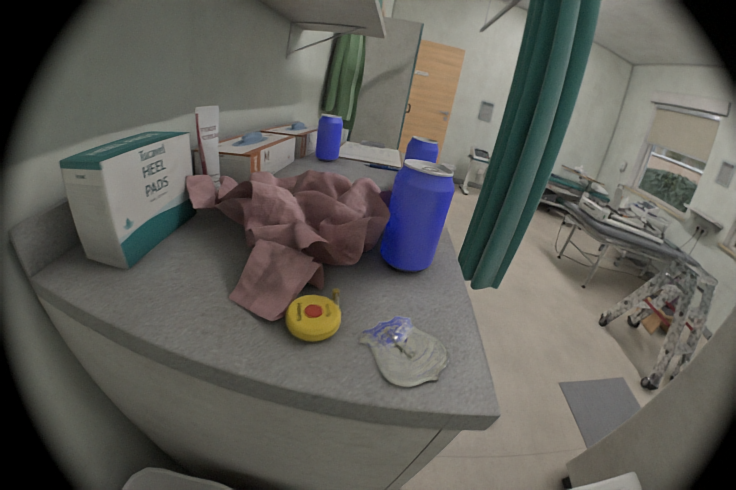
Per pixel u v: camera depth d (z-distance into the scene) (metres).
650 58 2.447
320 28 0.771
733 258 1.524
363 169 0.698
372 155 0.860
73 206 0.181
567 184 3.591
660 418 0.464
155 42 0.281
